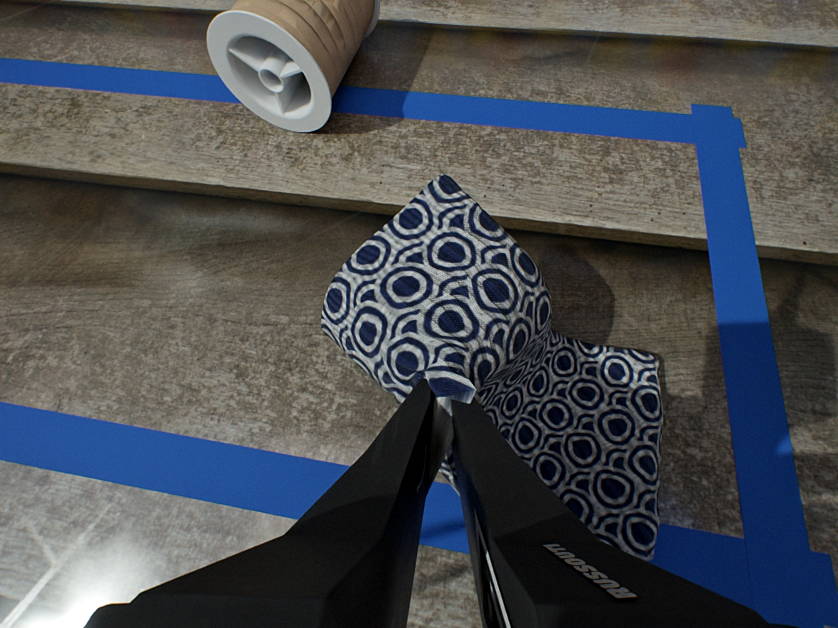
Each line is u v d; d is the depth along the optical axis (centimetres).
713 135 25.2
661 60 28.1
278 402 19.7
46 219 24.7
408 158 25.5
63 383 20.5
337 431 19.0
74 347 21.3
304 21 21.2
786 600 15.8
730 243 22.2
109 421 19.6
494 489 6.9
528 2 31.2
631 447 16.6
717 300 20.9
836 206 22.9
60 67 30.3
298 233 23.6
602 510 16.0
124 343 21.2
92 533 17.7
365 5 25.2
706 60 27.9
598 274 21.8
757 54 28.0
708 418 18.6
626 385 17.7
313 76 22.1
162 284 22.6
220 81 29.0
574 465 17.0
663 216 23.1
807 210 22.9
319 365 20.4
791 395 18.9
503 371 13.0
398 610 7.5
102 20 32.4
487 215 12.8
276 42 20.8
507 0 31.4
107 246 23.7
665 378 19.4
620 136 25.5
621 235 22.7
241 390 20.0
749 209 23.0
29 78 29.9
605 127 25.9
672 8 30.3
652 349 20.0
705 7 30.2
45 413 19.9
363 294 12.1
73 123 27.9
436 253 12.1
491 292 11.5
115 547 17.5
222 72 23.7
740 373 19.4
